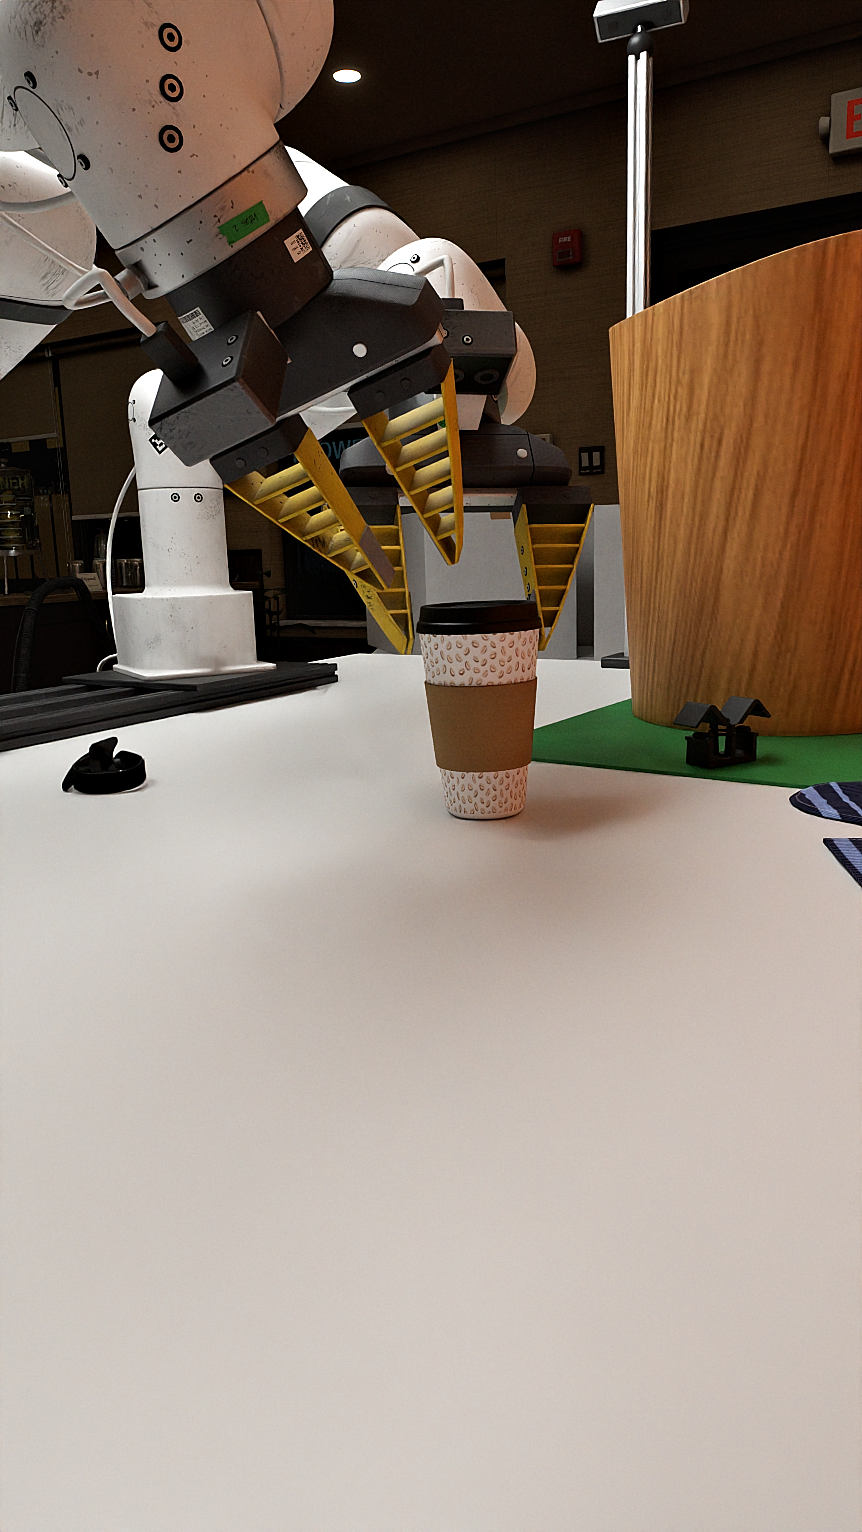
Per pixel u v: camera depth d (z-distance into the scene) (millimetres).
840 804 532
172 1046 298
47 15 336
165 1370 179
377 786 618
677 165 4077
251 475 489
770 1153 237
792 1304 190
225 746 761
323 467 476
